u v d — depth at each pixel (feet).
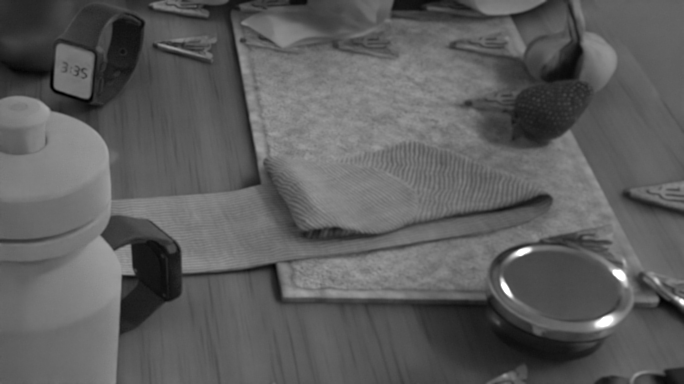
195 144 2.923
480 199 2.692
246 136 2.948
